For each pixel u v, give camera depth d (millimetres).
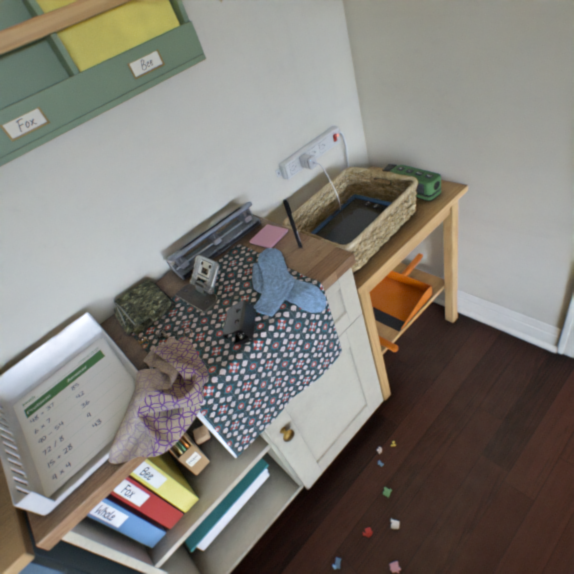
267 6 977
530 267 1239
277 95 1090
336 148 1320
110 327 944
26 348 889
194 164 1000
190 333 843
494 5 867
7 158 693
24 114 687
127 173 898
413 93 1146
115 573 811
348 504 1208
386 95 1217
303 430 1069
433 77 1072
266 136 1115
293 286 841
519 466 1148
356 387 1188
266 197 1195
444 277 1432
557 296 1236
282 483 1225
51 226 833
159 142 921
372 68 1192
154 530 886
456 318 1577
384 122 1289
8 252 798
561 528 1021
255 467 1159
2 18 663
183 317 889
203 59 858
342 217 1183
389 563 1073
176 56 819
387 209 1016
